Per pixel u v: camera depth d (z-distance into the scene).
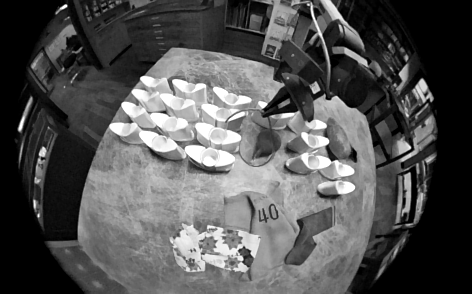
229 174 0.355
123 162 0.337
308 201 0.326
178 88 0.384
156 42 1.329
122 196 0.291
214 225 0.292
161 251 0.238
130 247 0.222
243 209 0.312
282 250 0.247
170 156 0.332
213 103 0.432
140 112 0.330
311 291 0.150
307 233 0.261
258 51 2.103
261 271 0.213
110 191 0.289
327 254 0.230
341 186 0.300
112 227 0.237
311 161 0.347
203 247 0.245
